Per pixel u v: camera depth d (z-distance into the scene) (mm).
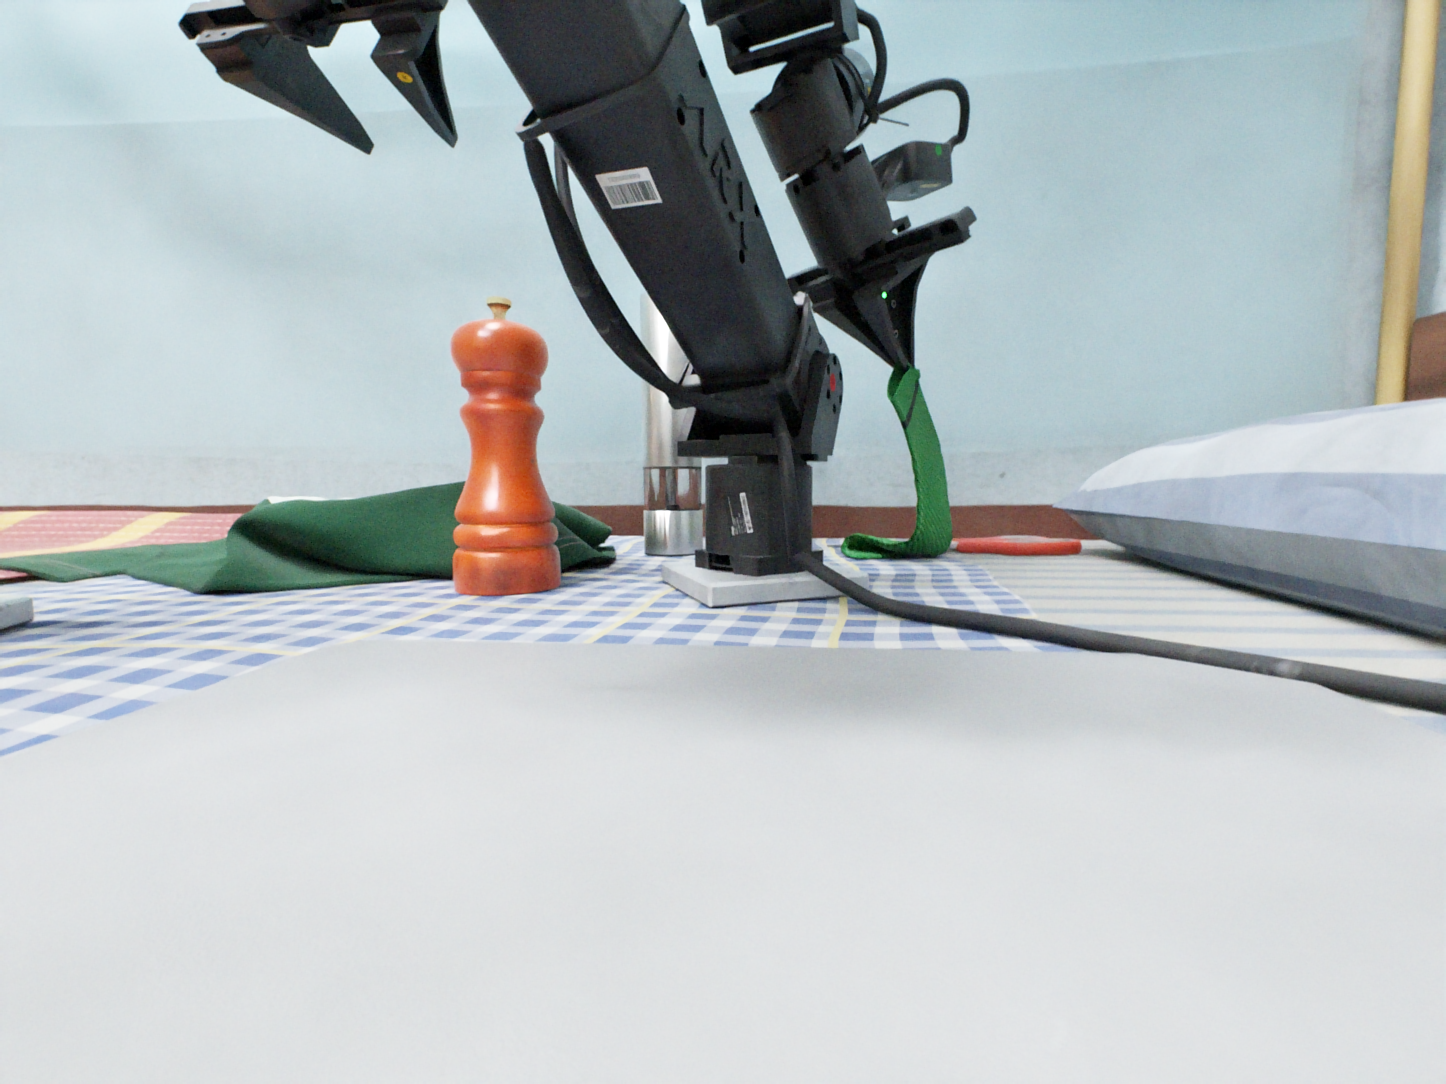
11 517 623
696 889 92
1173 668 199
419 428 803
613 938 82
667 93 216
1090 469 738
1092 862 98
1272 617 285
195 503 837
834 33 357
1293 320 707
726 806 115
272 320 807
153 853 101
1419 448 234
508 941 81
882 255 417
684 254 267
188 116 795
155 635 256
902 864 97
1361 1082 62
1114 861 98
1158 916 86
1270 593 340
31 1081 63
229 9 374
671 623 275
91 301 826
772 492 329
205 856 100
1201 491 363
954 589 357
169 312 818
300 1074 63
